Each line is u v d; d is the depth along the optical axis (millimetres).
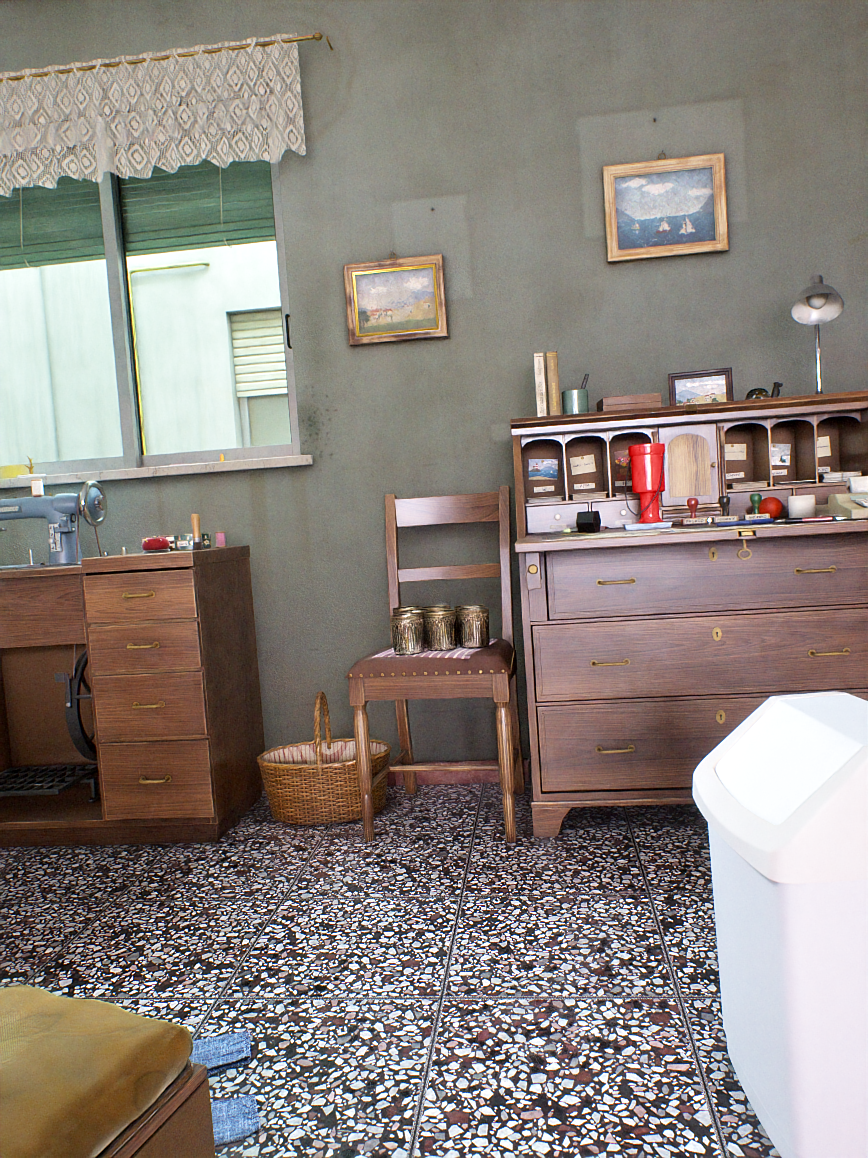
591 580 2158
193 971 1654
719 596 2126
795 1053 1022
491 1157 1123
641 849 2092
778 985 1038
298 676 2751
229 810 2392
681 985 1492
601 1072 1277
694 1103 1198
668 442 2380
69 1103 729
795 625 2111
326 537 2708
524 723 2681
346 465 2684
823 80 2450
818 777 1033
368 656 2281
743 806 1115
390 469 2670
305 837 2327
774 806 1062
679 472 2379
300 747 2626
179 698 2268
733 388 2538
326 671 2740
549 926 1737
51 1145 690
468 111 2566
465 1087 1264
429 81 2572
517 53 2538
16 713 2800
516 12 2530
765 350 2521
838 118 2453
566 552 2160
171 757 2283
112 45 2671
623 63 2507
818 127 2460
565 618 2173
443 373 2630
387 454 2668
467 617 2262
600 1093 1231
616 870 1982
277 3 2605
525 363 2601
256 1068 1342
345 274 2624
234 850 2267
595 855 2075
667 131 2507
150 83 2603
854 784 982
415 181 2598
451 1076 1292
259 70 2626
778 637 2117
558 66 2528
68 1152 697
